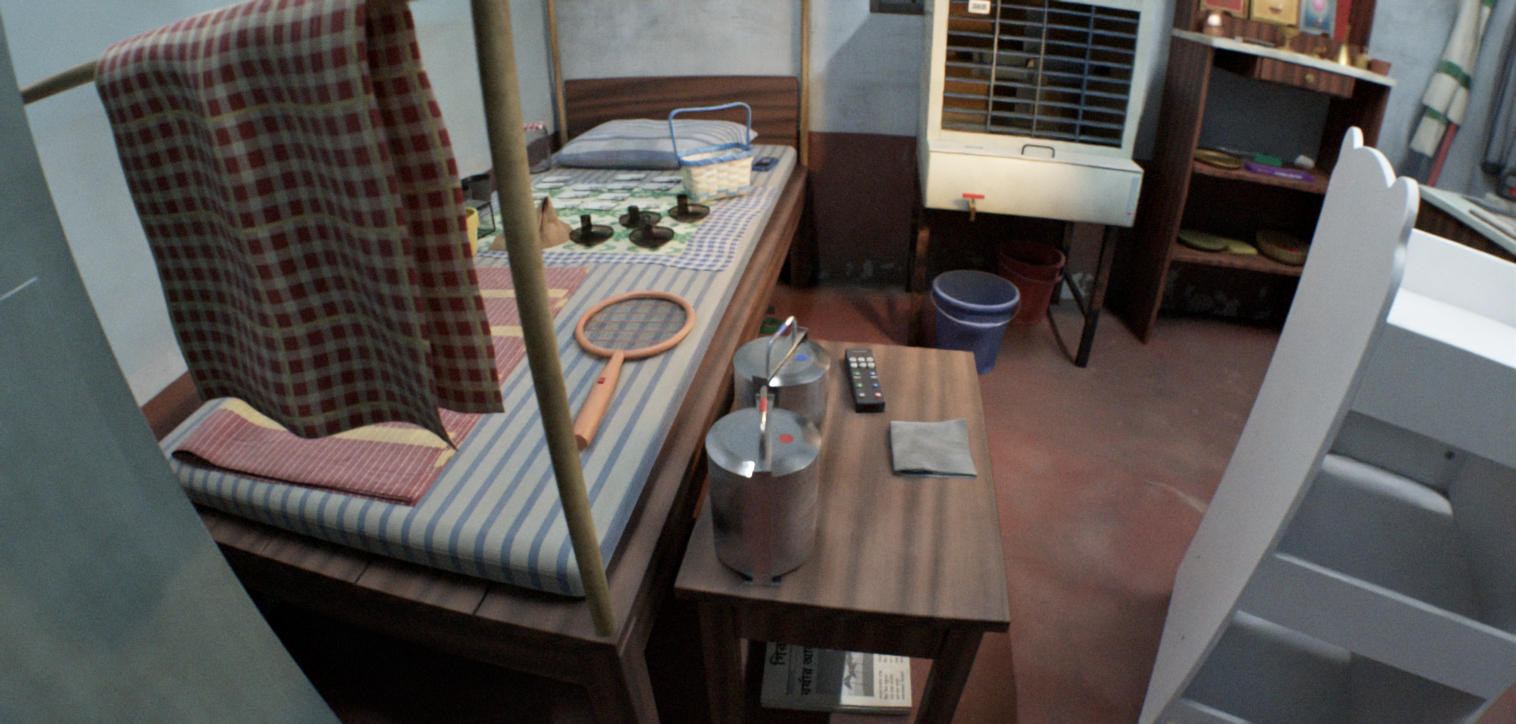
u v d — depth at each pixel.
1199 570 0.982
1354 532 0.761
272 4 0.401
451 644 0.805
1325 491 0.838
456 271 0.546
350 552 0.810
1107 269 1.805
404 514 0.771
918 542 0.856
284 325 0.528
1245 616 1.074
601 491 0.812
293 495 0.795
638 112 2.266
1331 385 0.583
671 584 1.332
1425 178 1.768
